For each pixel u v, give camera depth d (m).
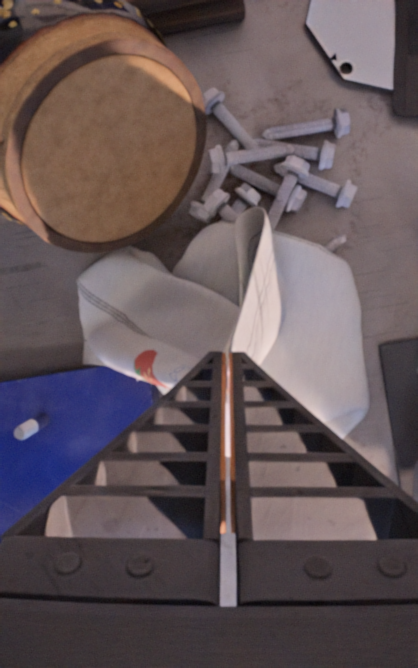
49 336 0.355
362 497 0.101
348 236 0.340
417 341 0.337
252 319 0.203
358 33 0.326
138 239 0.292
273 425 0.126
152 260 0.338
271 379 0.148
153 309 0.326
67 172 0.243
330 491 0.103
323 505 0.102
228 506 0.355
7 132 0.219
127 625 0.068
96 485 0.106
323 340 0.328
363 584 0.082
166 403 0.136
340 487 0.104
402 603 0.080
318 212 0.341
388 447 0.347
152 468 0.114
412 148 0.335
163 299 0.322
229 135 0.341
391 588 0.081
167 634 0.067
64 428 0.332
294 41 0.335
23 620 0.068
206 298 0.318
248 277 0.243
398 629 0.066
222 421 0.129
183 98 0.255
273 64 0.337
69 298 0.353
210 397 0.147
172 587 0.083
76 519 0.106
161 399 0.138
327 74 0.335
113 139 0.246
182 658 0.064
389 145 0.335
